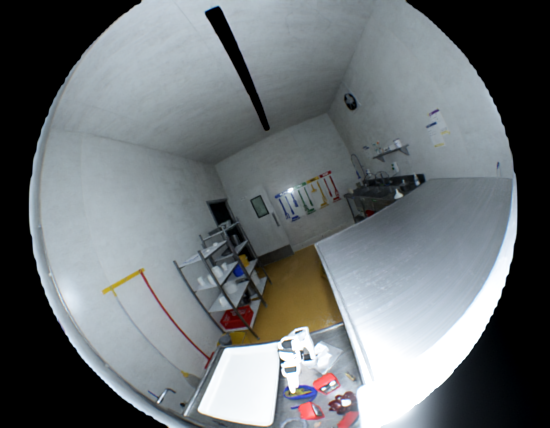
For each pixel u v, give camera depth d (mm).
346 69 1937
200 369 997
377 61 1207
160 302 1120
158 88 1063
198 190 3056
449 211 248
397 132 1779
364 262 329
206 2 347
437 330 72
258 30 887
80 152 672
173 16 345
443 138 957
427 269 178
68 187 522
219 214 9754
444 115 775
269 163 4241
